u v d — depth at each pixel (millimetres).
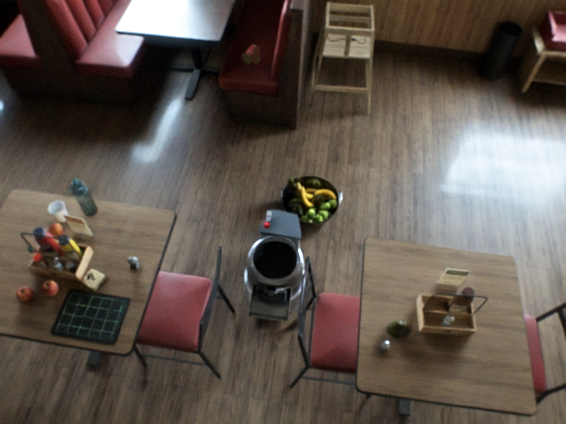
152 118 3775
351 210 3318
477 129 3815
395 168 3551
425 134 3763
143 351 2708
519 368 1967
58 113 3780
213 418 2514
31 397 2540
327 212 3238
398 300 2131
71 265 2089
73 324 2017
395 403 2585
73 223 2210
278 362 2697
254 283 2617
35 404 2520
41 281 2129
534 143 3747
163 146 3607
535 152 3692
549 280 3047
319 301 2443
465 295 1885
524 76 4058
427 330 2027
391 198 3389
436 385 1919
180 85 4007
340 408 2563
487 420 2544
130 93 3667
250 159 3558
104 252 2225
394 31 4166
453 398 1891
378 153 3631
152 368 2654
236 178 3450
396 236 3207
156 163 3509
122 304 2077
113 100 3781
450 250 2289
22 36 3613
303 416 2534
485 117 3899
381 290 2157
